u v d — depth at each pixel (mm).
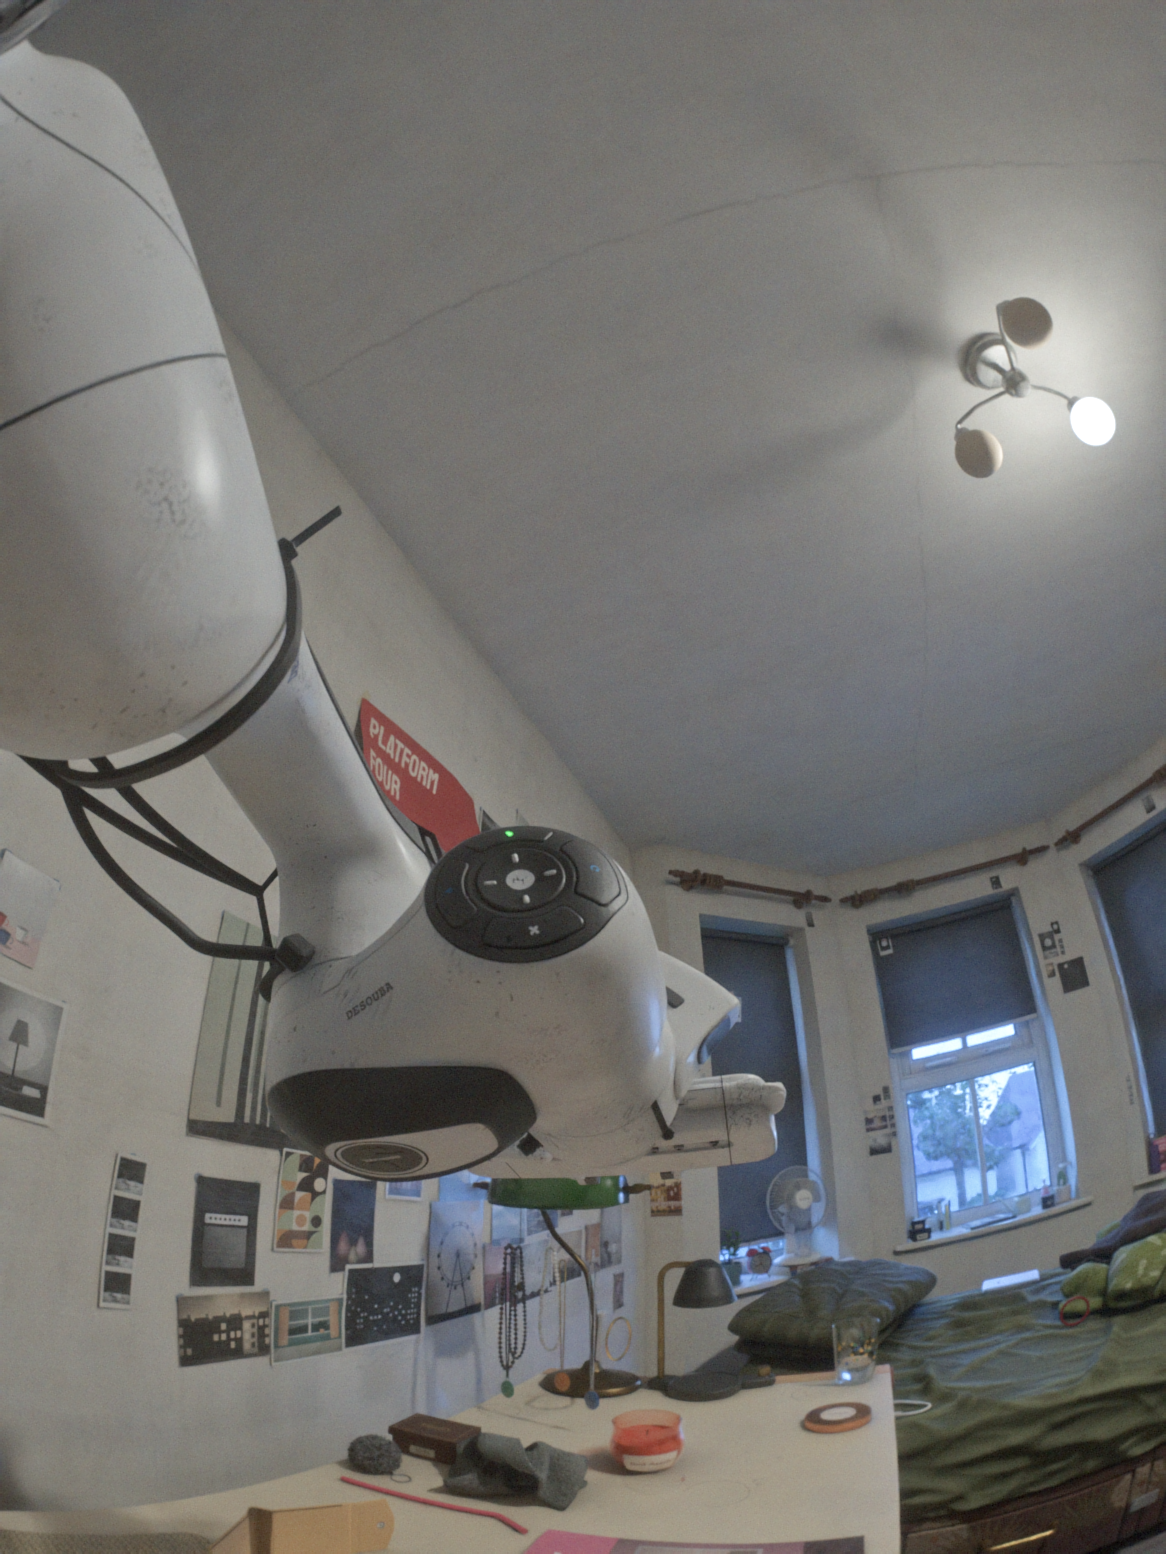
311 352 1039
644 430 1202
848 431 1166
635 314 1001
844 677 1790
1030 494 1222
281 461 1082
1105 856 2258
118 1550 124
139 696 124
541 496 1337
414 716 1352
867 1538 215
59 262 72
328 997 228
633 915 224
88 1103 506
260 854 864
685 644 1702
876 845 2663
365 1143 209
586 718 1961
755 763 2149
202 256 840
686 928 2435
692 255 899
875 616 1590
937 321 934
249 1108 704
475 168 773
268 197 772
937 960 2559
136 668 117
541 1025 209
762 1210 1994
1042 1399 517
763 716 1944
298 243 855
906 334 970
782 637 1669
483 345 1053
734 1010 329
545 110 688
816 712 1923
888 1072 2307
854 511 1330
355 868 293
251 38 509
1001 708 1880
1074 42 353
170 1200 546
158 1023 628
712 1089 320
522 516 1380
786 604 1574
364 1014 216
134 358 92
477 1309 944
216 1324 509
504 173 783
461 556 1470
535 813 1828
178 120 606
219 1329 509
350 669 1175
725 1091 319
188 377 107
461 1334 883
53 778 216
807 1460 398
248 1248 607
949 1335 994
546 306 991
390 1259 820
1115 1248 939
